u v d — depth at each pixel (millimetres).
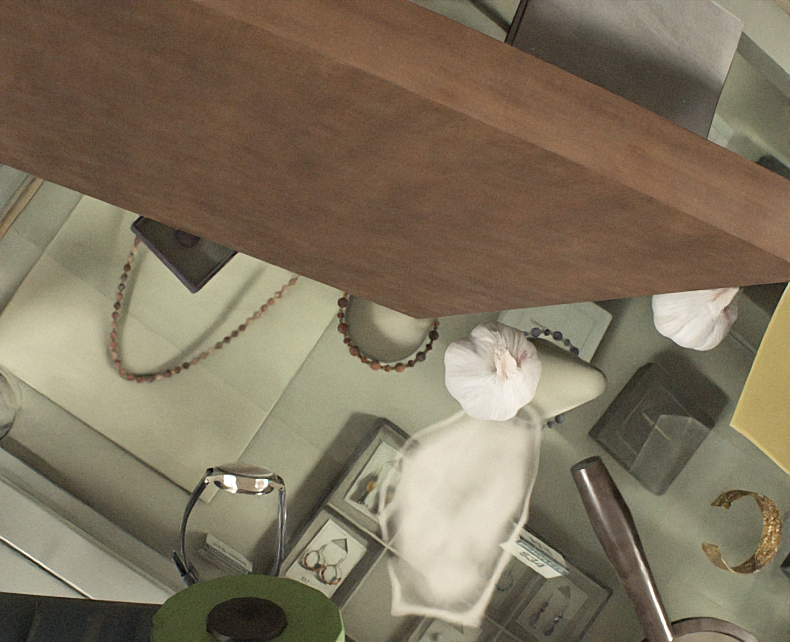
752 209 259
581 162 248
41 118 394
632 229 283
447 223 349
